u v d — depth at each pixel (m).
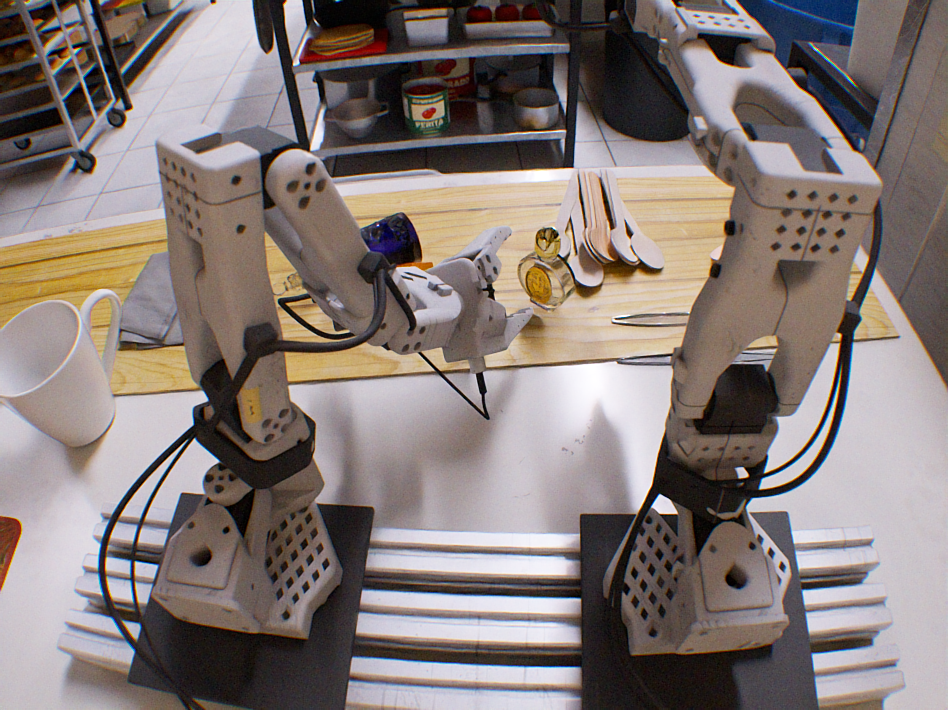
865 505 0.424
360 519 0.401
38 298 0.612
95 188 2.433
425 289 0.403
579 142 2.417
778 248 0.223
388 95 2.251
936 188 0.644
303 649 0.345
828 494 0.433
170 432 0.495
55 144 2.781
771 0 1.466
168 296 0.576
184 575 0.301
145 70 3.287
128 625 0.357
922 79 0.631
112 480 0.465
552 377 0.518
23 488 0.459
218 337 0.273
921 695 0.327
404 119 2.248
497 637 0.354
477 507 0.445
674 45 0.298
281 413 0.307
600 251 0.591
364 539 0.392
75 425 0.455
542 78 2.437
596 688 0.326
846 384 0.259
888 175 0.743
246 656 0.342
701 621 0.279
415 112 2.092
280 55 1.867
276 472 0.327
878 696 0.322
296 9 3.719
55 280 0.630
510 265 0.603
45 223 2.297
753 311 0.248
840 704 0.327
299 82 2.919
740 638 0.291
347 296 0.311
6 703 0.342
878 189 0.200
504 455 0.472
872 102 0.824
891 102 0.697
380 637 0.357
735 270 0.235
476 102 2.312
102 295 0.470
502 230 0.487
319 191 0.258
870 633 0.350
